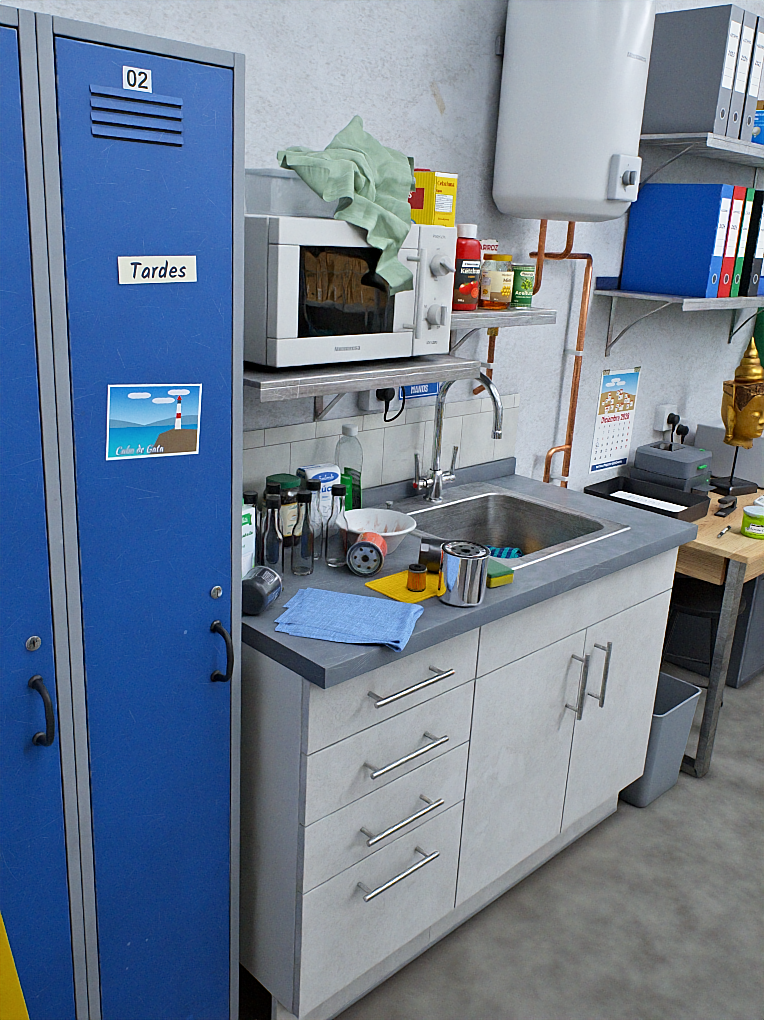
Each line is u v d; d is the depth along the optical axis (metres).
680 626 3.516
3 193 1.079
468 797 1.932
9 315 1.119
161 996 1.592
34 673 1.264
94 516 1.269
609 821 2.584
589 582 2.069
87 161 1.140
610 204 2.145
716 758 2.930
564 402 2.820
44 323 1.153
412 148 2.121
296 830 1.600
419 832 1.835
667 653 3.279
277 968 1.728
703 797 2.720
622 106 2.076
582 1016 1.933
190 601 1.424
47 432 1.191
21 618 1.230
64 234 1.143
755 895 2.321
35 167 1.098
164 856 1.517
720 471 3.361
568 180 2.098
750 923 2.224
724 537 2.708
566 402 2.828
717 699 2.739
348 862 1.693
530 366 2.651
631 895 2.297
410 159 1.774
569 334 2.749
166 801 1.490
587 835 2.517
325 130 1.935
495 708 1.920
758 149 2.667
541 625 1.968
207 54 1.218
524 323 2.139
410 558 1.964
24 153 1.090
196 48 1.205
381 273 1.629
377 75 1.996
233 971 1.709
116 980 1.510
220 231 1.298
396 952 2.004
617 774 2.429
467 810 1.942
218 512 1.419
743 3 2.978
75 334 1.185
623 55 2.038
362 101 1.985
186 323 1.296
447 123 2.179
